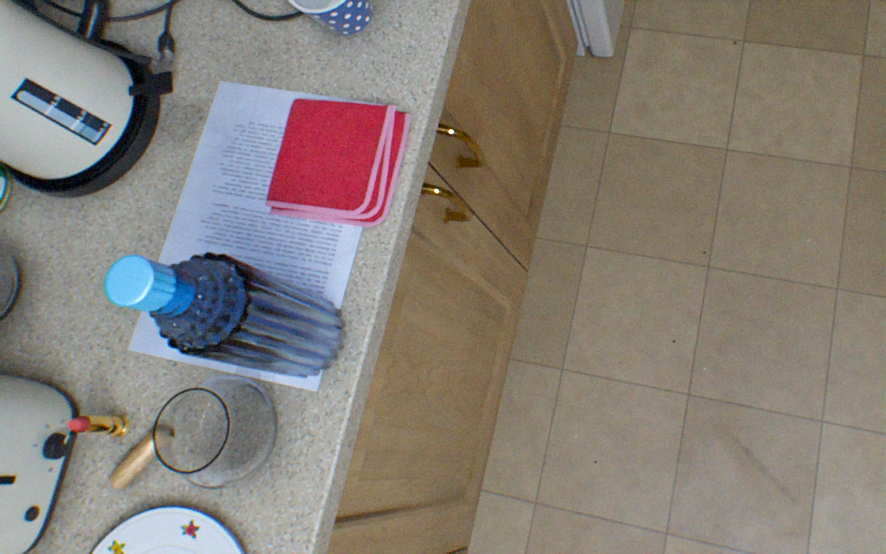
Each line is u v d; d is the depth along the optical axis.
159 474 0.831
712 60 1.870
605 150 1.840
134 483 0.832
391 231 0.876
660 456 1.632
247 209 0.905
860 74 1.812
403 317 1.023
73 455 0.850
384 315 0.874
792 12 1.879
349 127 0.910
